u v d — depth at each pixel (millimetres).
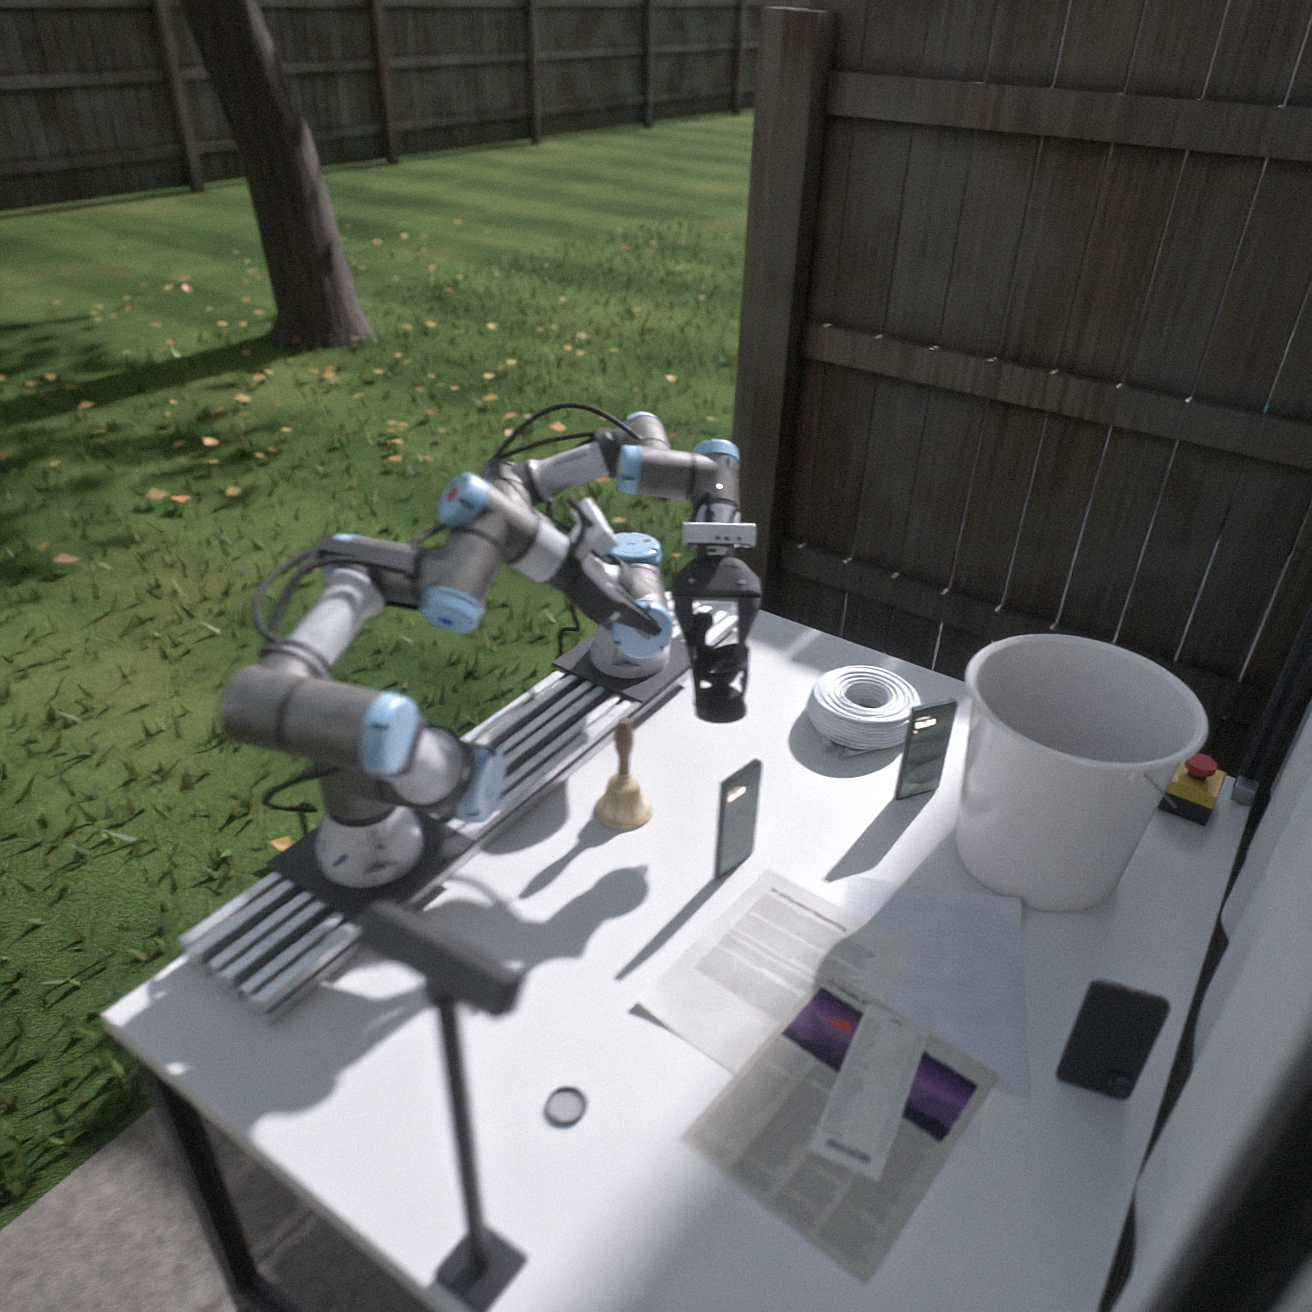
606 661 1635
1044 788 1201
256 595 1032
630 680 1634
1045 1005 1189
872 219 2639
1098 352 2468
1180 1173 873
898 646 3164
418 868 1280
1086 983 1217
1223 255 2240
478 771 1145
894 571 3059
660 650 1485
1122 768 1140
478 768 1146
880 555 3062
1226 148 2118
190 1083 1077
